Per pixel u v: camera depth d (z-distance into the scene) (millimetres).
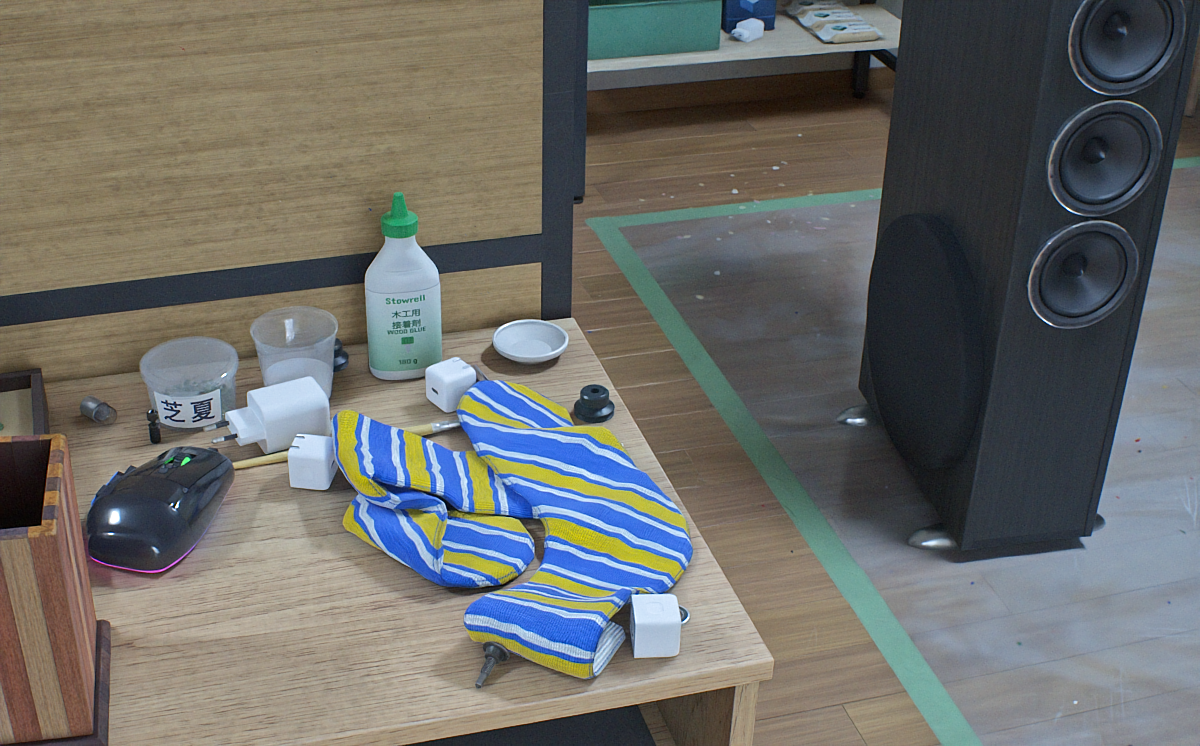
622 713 1133
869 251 3093
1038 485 2182
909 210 2318
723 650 949
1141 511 2338
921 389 2243
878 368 2411
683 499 2376
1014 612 2139
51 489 831
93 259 1189
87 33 1102
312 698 914
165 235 1194
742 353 2751
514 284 1290
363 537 1032
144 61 1122
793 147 3544
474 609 931
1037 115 1883
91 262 1189
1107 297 2029
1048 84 1864
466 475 1091
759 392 2639
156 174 1167
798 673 2039
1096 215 1960
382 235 1239
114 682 924
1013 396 2096
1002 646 2078
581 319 2857
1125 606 2145
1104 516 2328
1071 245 1988
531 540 1036
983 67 2019
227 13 1120
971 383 2102
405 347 1204
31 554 801
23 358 1215
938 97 2174
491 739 1111
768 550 2266
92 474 1111
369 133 1193
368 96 1178
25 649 832
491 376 1226
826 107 3759
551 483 1072
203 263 1213
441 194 1233
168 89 1137
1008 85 1950
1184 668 2031
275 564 1023
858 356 2741
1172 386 2651
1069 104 1884
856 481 2414
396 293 1179
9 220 1156
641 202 3289
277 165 1188
